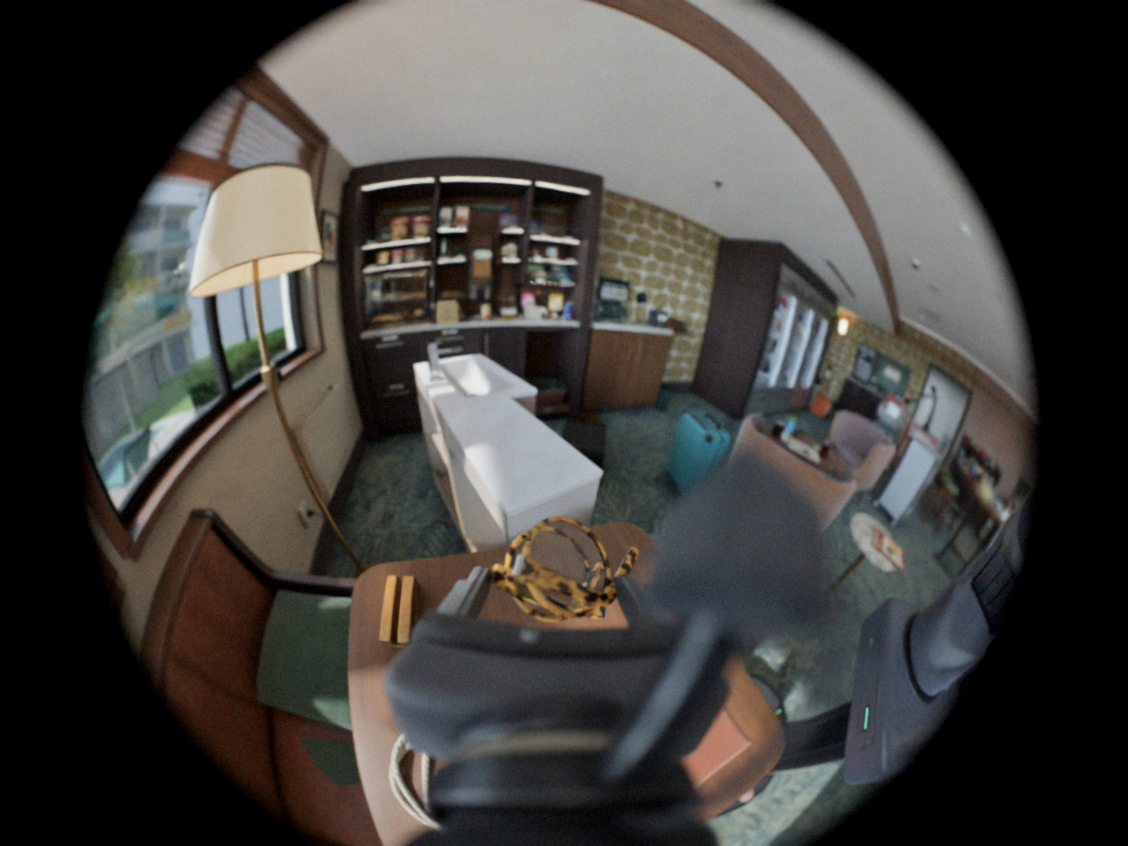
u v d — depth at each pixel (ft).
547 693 0.183
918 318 5.469
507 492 1.805
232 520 1.402
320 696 0.789
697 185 4.781
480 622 0.297
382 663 0.876
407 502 4.945
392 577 1.232
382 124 2.060
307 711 0.654
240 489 1.642
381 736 0.536
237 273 1.034
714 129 2.204
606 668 0.222
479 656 0.227
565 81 1.719
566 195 5.618
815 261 6.463
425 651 0.214
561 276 6.581
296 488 2.912
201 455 1.024
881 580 2.865
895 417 6.255
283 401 2.735
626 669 0.219
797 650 2.399
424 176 3.783
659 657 0.235
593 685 0.196
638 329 7.655
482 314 6.244
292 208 0.850
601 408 9.129
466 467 2.315
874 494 5.707
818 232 4.154
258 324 1.233
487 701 0.164
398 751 0.480
